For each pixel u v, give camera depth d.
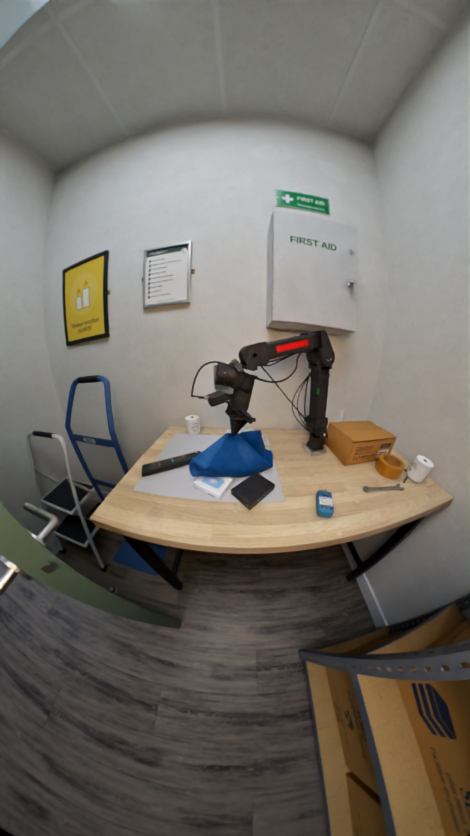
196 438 0.697
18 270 0.316
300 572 0.702
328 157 0.267
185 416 0.803
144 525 0.291
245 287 0.583
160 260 0.518
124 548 0.756
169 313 0.622
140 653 0.258
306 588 0.605
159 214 0.431
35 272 0.414
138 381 0.736
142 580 0.601
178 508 0.352
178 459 0.515
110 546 0.742
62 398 0.772
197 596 0.575
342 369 0.702
